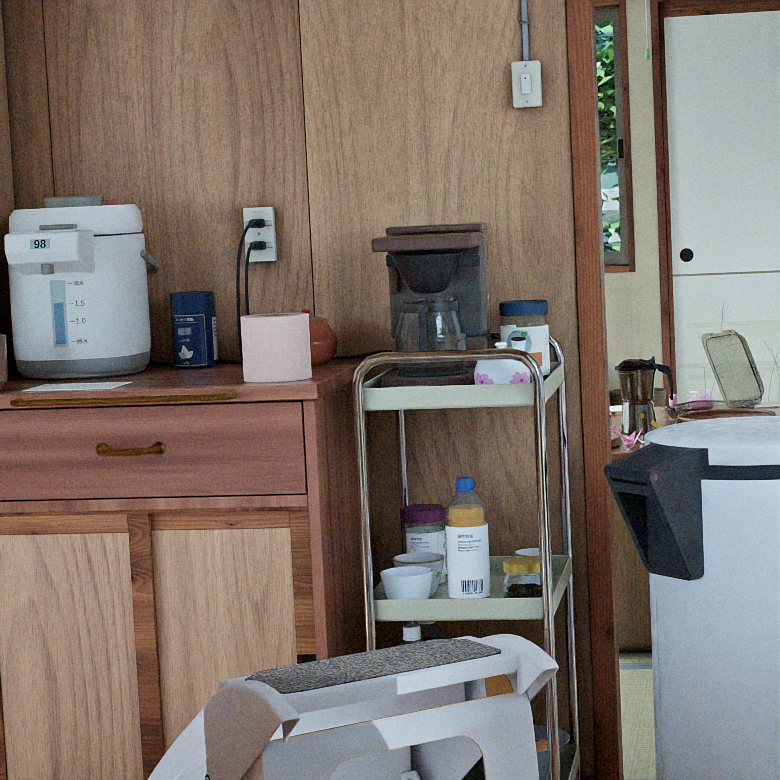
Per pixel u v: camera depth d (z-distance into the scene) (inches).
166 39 137.67
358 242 136.90
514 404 120.51
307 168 137.08
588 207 133.84
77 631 124.95
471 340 130.81
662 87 314.74
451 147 135.19
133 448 121.08
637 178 314.52
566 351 135.30
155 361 139.01
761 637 117.26
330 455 124.75
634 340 317.18
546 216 134.60
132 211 132.44
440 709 99.39
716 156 314.53
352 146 136.29
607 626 136.51
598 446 135.36
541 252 134.90
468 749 107.43
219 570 123.68
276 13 136.23
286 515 122.43
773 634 117.15
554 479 136.33
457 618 122.42
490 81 134.30
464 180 135.27
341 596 126.76
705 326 317.48
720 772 119.06
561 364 132.03
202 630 124.26
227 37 136.95
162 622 124.63
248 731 94.64
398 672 97.70
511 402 120.48
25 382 130.66
